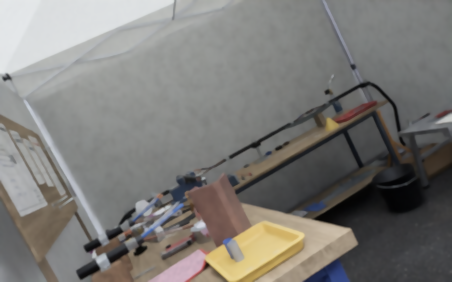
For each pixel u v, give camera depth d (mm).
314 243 907
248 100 3800
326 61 4013
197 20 3769
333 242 875
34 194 1252
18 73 3344
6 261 998
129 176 3512
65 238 1921
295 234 931
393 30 3415
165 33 3692
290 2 3940
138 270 1400
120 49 3589
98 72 3470
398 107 3821
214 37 3734
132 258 1606
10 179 1052
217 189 1130
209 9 3797
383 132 3185
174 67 3635
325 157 3982
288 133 3892
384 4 3368
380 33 3560
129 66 3538
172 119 3618
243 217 1194
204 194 1157
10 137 1369
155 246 1608
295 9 3954
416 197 2848
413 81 3493
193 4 3763
